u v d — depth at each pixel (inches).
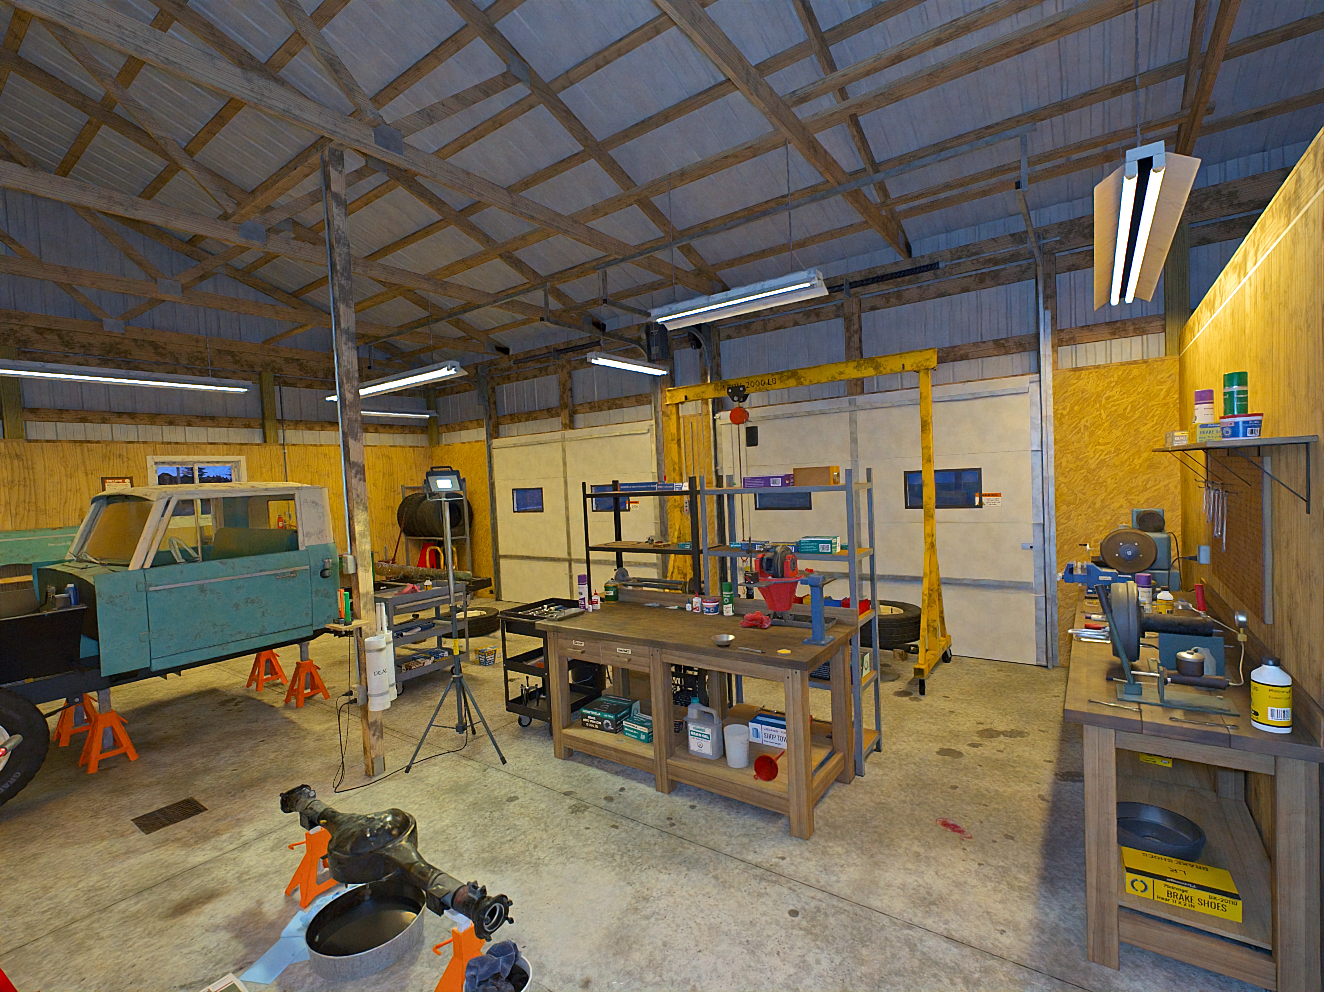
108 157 240.63
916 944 86.64
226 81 110.86
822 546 138.29
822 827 116.13
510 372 355.26
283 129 213.14
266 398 317.85
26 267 194.13
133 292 215.72
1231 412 82.90
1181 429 173.98
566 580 327.70
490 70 177.81
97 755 156.68
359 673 145.86
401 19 166.12
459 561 386.03
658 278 268.83
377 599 201.73
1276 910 71.57
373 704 142.23
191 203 262.90
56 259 258.21
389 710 189.51
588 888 102.01
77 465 258.29
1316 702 70.32
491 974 74.89
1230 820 99.20
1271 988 72.38
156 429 284.79
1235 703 79.39
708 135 189.60
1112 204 102.13
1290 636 79.32
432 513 350.43
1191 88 146.41
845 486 132.89
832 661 131.77
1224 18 105.70
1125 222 107.20
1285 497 80.21
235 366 306.46
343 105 198.27
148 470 277.25
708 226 228.49
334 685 216.96
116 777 152.28
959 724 158.94
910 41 116.08
